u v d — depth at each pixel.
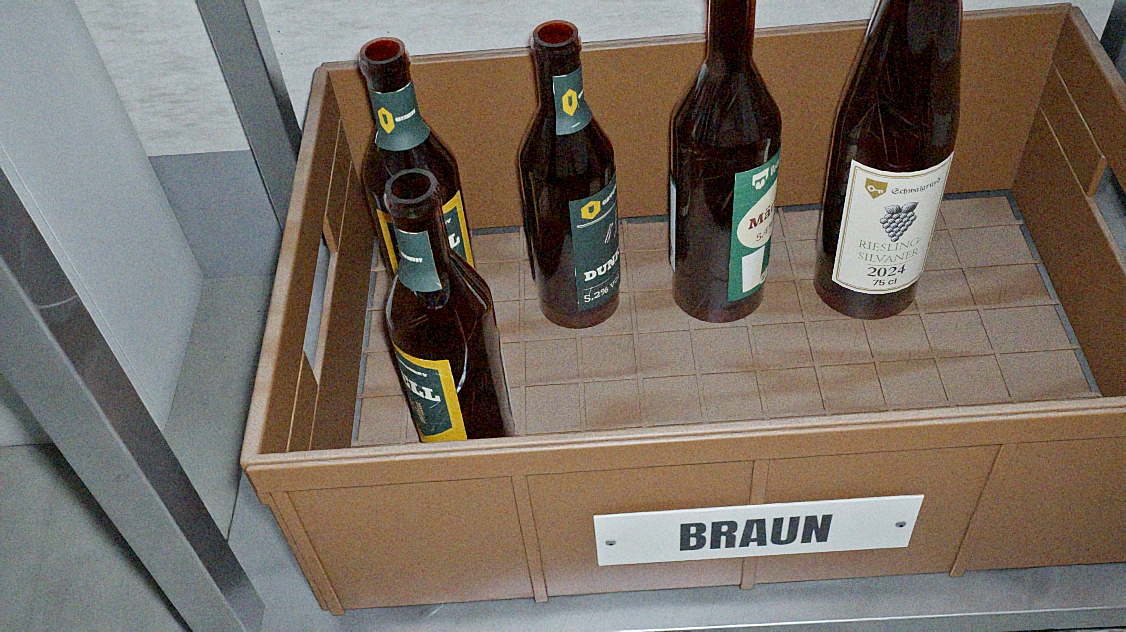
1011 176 0.830
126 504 0.526
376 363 0.774
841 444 0.528
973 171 0.825
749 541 0.593
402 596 0.638
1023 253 0.799
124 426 0.492
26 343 0.436
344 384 0.720
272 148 0.795
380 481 0.539
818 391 0.731
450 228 0.706
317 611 0.664
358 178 0.810
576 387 0.748
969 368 0.735
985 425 0.520
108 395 0.478
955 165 0.819
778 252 0.817
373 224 0.846
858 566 0.629
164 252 0.883
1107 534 0.609
